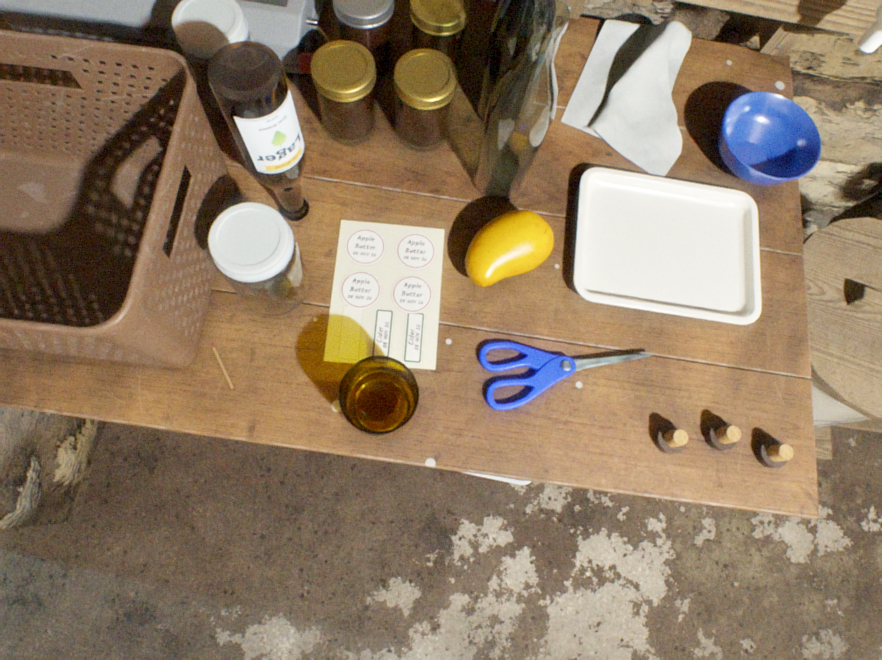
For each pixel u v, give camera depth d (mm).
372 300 629
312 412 593
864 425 1295
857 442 1429
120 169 648
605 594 1280
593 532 1316
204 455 1295
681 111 740
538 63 743
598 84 740
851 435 1433
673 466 607
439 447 593
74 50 485
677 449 599
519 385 618
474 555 1281
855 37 798
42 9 642
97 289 608
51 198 633
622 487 596
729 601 1296
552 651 1238
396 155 687
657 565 1306
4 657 1150
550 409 614
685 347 646
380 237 652
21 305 596
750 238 675
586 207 680
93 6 641
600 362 623
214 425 581
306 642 1204
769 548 1337
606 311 651
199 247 558
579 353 634
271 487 1287
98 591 1199
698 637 1269
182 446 1297
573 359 632
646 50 710
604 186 692
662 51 712
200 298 581
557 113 723
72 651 1164
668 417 622
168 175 451
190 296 554
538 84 733
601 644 1249
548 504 1326
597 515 1327
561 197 689
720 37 848
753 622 1287
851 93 919
